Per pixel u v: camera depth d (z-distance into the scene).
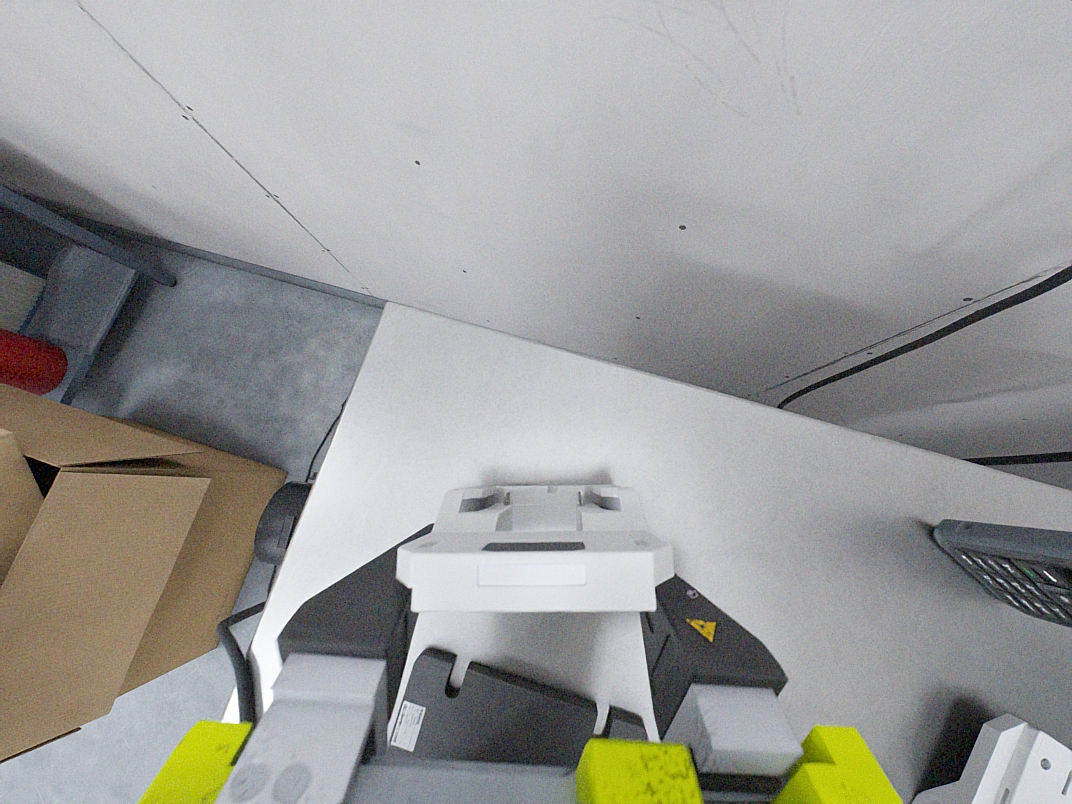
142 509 0.802
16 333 1.133
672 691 0.109
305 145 0.614
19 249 1.313
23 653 0.673
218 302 1.384
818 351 0.766
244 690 0.208
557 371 0.245
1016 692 0.203
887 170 0.382
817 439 0.232
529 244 0.703
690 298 0.719
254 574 1.194
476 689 0.202
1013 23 0.258
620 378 0.243
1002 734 0.179
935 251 0.457
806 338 0.732
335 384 1.311
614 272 0.710
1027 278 0.453
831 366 0.808
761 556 0.220
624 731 0.196
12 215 1.484
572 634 0.214
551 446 0.236
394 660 0.102
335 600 0.104
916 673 0.206
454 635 0.216
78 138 0.805
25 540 0.644
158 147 0.748
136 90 0.599
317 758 0.078
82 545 0.719
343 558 0.226
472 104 0.452
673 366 1.080
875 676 0.206
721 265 0.601
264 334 1.354
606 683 0.209
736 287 0.644
